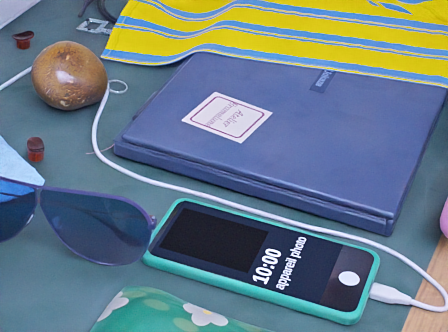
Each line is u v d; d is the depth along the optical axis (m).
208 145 0.748
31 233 0.685
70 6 0.959
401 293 0.657
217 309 0.640
